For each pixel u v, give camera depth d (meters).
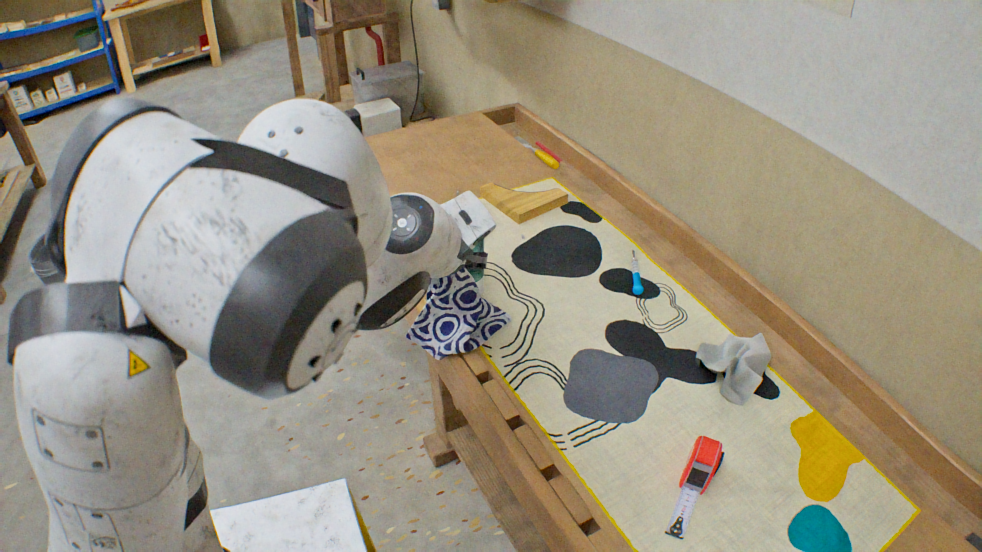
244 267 0.246
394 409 1.936
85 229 0.252
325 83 2.524
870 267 0.887
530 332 1.025
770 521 0.710
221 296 0.245
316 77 4.519
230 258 0.248
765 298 1.099
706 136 1.183
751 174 1.099
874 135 0.804
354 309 0.288
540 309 1.072
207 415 1.878
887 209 0.822
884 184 0.814
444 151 1.568
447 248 0.671
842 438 0.810
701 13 1.067
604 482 0.783
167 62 4.746
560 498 0.767
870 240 0.873
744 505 0.736
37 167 3.200
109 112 0.270
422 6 2.375
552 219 1.303
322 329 0.265
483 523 1.599
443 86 2.441
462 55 2.169
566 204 1.353
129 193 0.248
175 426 0.289
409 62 2.455
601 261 1.183
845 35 0.787
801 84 0.911
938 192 0.721
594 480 0.787
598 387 0.924
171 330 0.260
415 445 1.820
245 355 0.248
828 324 1.014
